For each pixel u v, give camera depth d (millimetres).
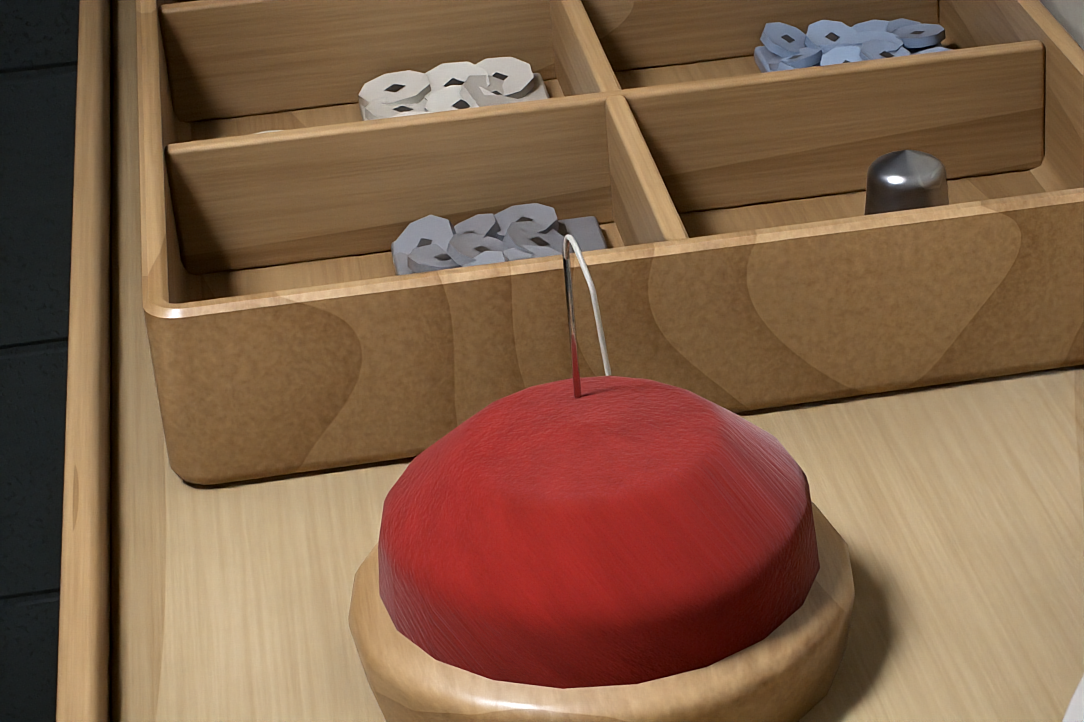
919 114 503
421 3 553
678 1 563
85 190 518
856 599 392
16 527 1978
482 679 354
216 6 545
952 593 392
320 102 559
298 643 389
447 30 557
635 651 349
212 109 555
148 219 445
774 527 360
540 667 351
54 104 1836
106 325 477
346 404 426
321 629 392
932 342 441
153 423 450
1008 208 433
